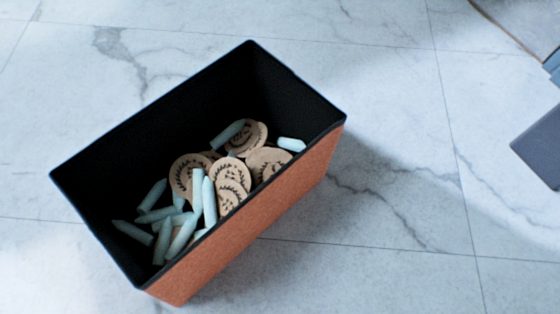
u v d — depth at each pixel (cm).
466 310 70.4
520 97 95.4
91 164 60.5
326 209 79.7
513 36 103.7
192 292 68.6
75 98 92.7
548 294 72.1
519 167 85.5
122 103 92.2
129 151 65.8
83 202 64.9
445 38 105.2
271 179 55.3
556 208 80.8
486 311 70.4
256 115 89.5
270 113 82.8
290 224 77.9
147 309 69.4
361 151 86.8
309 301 70.6
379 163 85.3
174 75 96.8
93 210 68.9
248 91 82.0
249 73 76.9
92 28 104.5
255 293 71.1
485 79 98.2
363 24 107.4
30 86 94.2
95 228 54.0
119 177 69.2
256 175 75.1
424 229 77.9
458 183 83.3
